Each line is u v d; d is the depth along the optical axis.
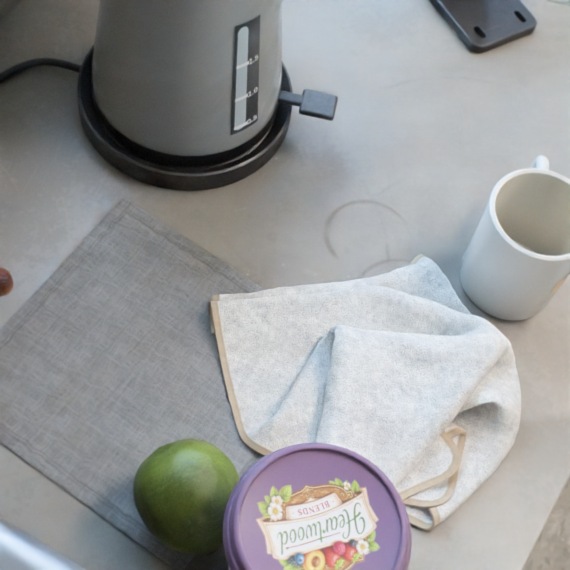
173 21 0.764
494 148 0.958
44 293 0.830
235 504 0.648
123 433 0.781
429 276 0.858
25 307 0.822
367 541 0.648
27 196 0.874
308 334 0.829
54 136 0.907
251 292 0.853
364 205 0.910
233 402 0.801
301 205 0.902
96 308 0.829
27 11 0.972
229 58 0.799
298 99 0.906
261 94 0.857
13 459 0.763
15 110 0.915
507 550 0.773
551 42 1.031
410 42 1.009
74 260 0.848
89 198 0.880
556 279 0.817
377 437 0.783
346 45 0.997
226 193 0.899
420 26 1.021
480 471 0.792
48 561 0.614
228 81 0.817
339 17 1.014
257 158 0.894
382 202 0.913
